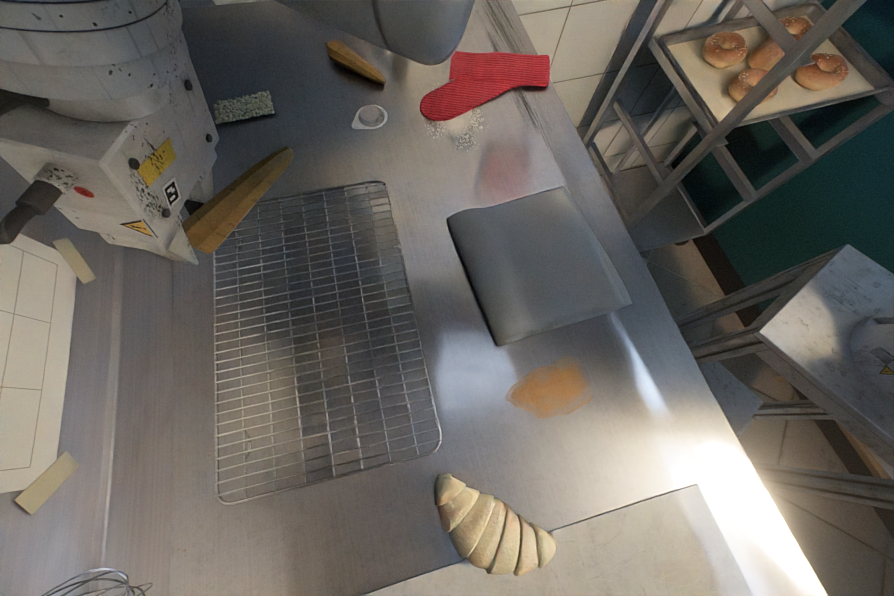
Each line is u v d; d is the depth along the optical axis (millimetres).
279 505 390
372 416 426
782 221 1220
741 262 1385
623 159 1432
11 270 295
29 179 186
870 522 1212
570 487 404
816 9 968
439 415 428
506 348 460
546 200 535
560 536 385
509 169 562
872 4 937
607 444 422
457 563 373
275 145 566
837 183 1068
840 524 1206
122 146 184
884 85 881
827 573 1157
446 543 382
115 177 182
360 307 474
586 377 449
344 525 385
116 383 355
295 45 647
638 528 390
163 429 399
